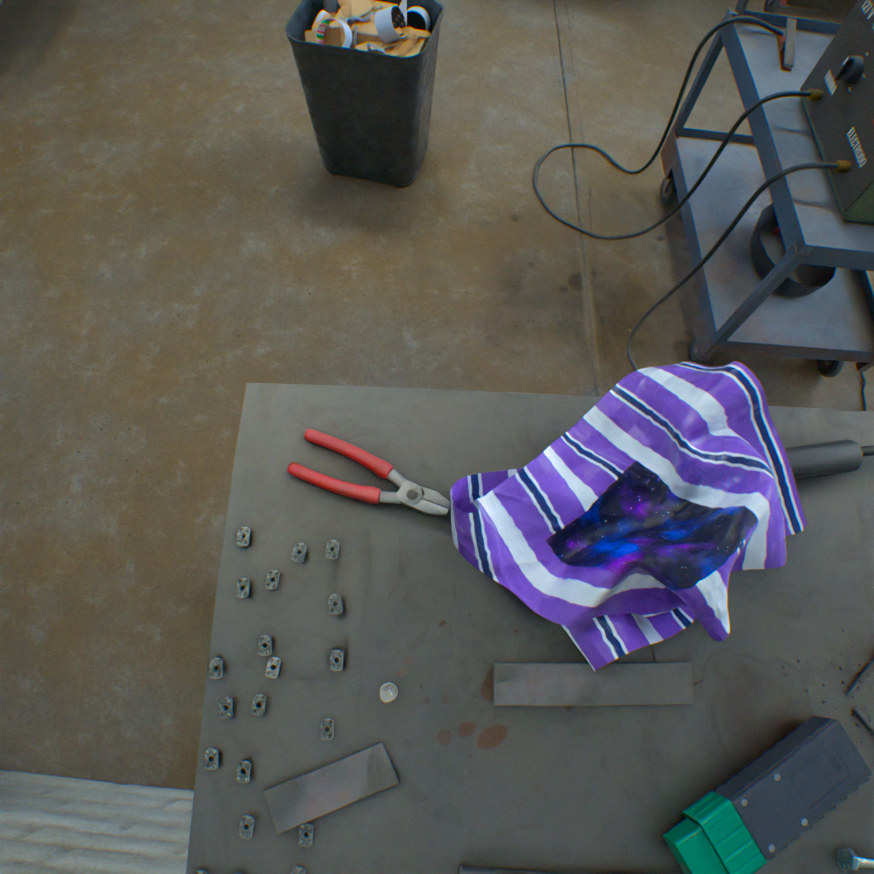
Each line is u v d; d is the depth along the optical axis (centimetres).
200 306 165.4
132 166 184.7
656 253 176.9
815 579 57.8
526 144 191.8
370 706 52.6
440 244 175.1
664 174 189.4
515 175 186.4
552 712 52.8
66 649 130.9
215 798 49.2
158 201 179.3
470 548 54.4
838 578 57.9
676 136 167.4
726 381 55.2
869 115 99.5
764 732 52.4
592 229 179.3
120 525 142.2
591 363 162.2
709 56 141.5
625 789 50.5
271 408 62.9
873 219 107.5
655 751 51.7
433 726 52.2
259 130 191.3
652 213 182.8
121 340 160.9
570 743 51.9
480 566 55.1
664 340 165.7
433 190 182.9
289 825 48.2
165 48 207.3
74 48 207.4
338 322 164.4
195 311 164.7
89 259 170.8
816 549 58.9
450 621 55.6
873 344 144.8
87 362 158.1
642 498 59.0
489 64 206.7
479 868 47.3
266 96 197.6
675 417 57.0
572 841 48.8
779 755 48.9
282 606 55.6
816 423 64.2
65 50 206.9
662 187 184.5
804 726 51.1
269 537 58.0
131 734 125.0
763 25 130.6
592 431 62.6
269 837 48.3
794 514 58.2
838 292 150.4
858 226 110.4
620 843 48.8
